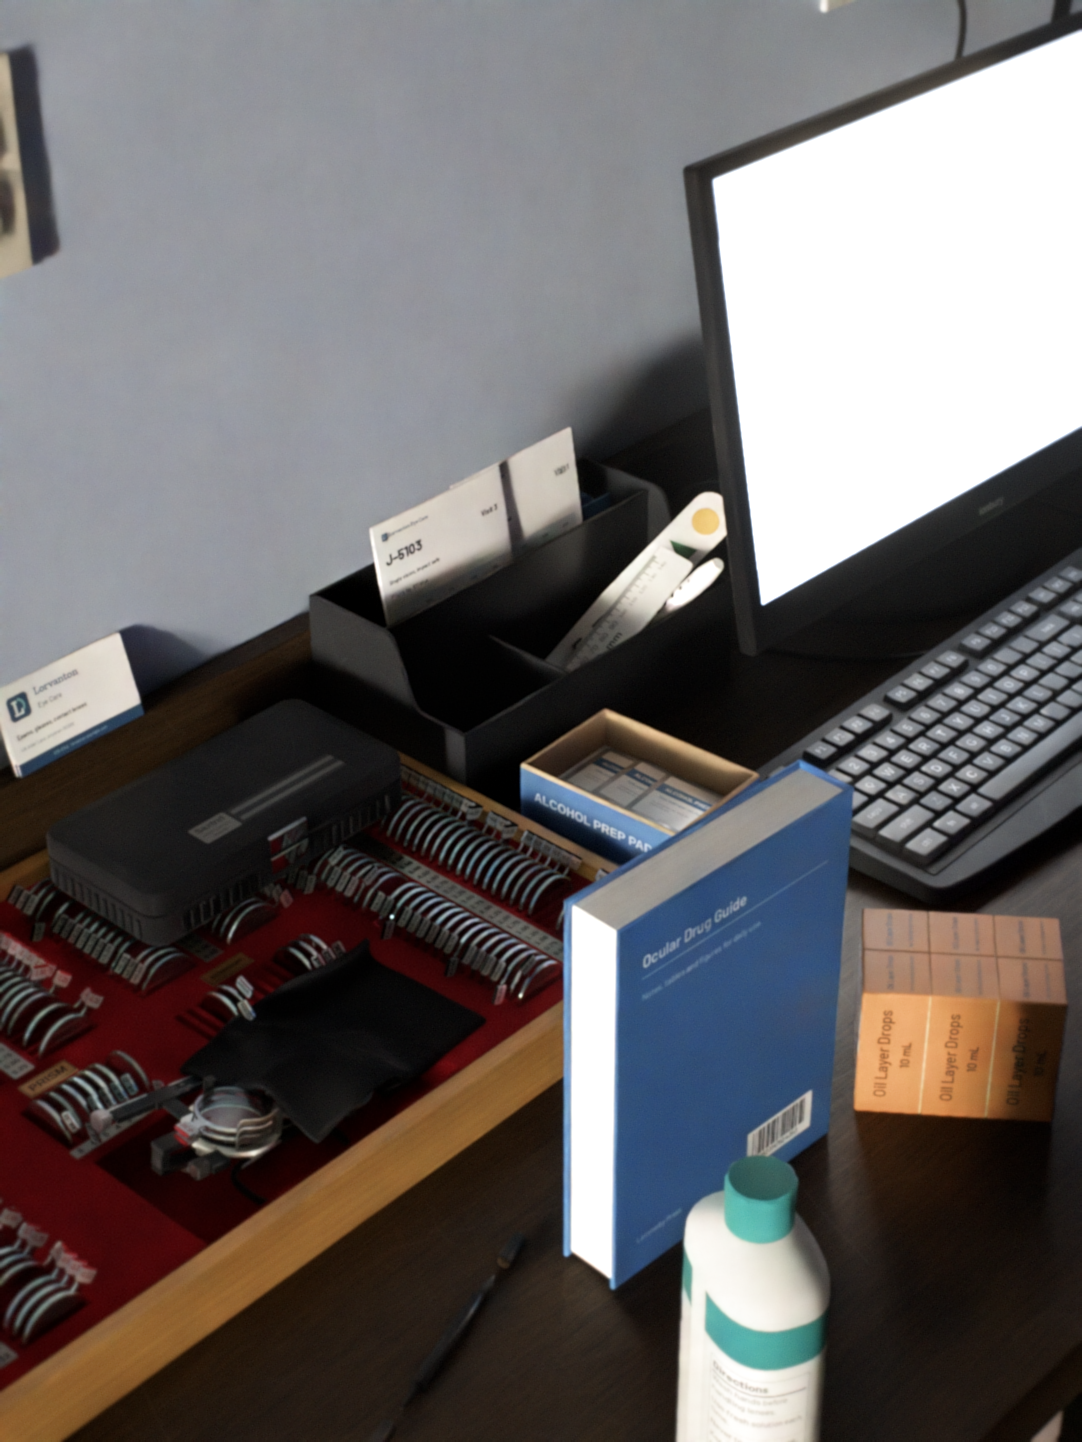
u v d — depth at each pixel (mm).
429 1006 1370
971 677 1661
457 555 1604
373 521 1627
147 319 1423
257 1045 1322
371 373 1575
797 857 1207
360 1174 1264
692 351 1815
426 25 1501
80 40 1319
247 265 1464
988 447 1753
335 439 1572
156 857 1401
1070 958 1456
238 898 1421
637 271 1735
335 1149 1317
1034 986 1309
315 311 1519
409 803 1508
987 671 1667
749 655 1733
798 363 1593
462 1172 1311
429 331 1600
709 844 1185
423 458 1640
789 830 1193
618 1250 1230
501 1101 1335
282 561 1577
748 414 1570
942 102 1640
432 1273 1251
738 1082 1249
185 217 1416
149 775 1469
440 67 1522
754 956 1214
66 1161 1275
